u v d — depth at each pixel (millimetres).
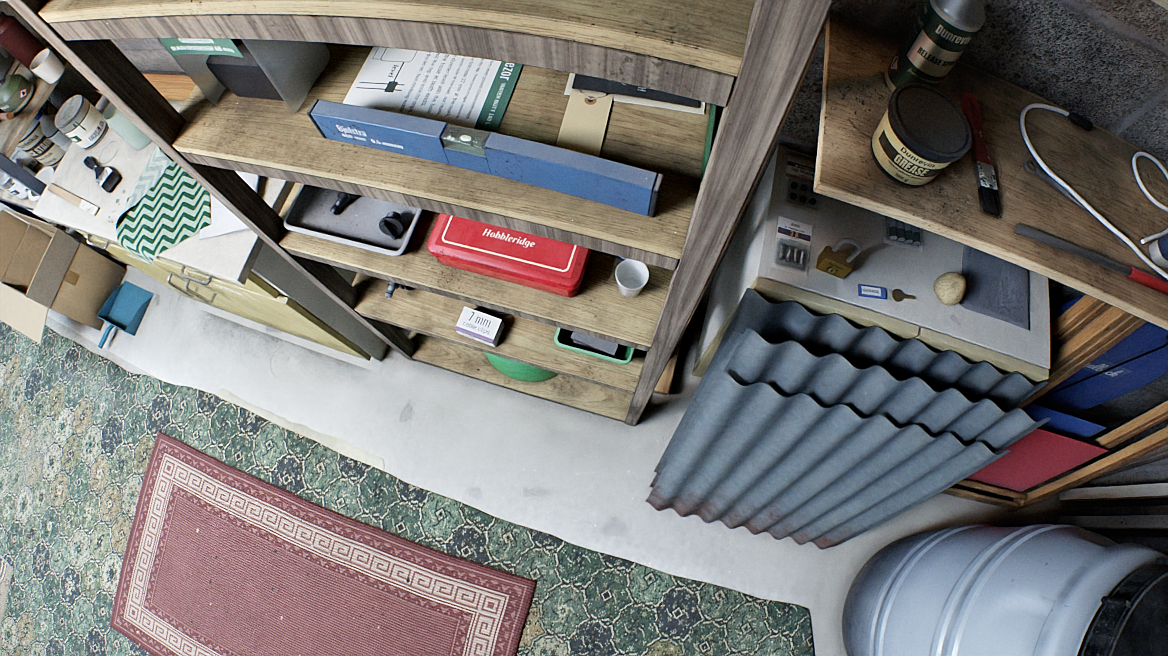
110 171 1040
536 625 1472
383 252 857
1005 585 822
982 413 811
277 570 1513
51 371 1734
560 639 1458
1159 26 402
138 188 1028
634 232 534
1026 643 712
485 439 1647
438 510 1577
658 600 1487
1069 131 568
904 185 534
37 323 1508
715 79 300
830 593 1476
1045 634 672
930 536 1251
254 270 1002
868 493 1142
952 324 809
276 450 1635
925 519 1527
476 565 1523
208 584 1492
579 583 1508
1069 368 869
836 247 778
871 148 546
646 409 1664
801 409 930
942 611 946
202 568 1507
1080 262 507
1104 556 695
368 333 1584
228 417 1670
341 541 1544
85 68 435
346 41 346
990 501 1470
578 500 1588
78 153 1089
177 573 1499
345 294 1191
